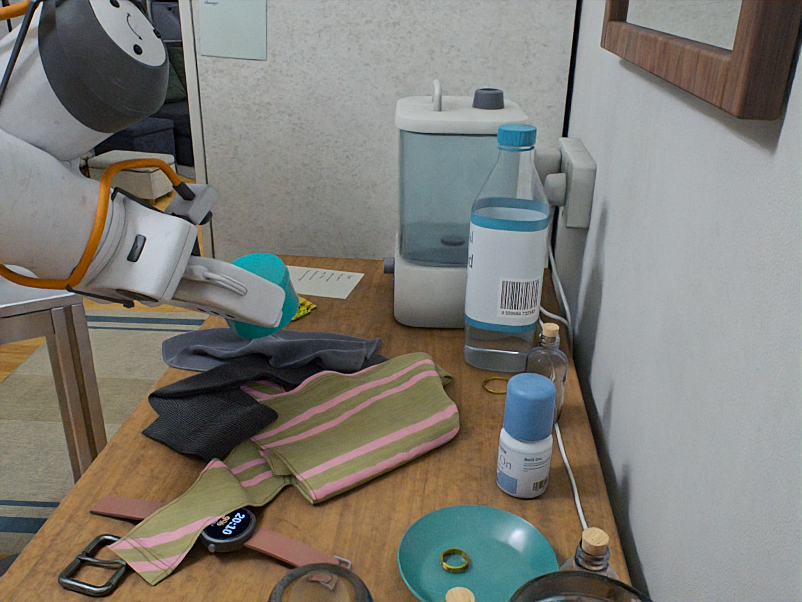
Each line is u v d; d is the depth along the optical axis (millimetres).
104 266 546
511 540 558
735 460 404
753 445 381
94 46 485
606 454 735
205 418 704
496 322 785
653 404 574
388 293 1011
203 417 706
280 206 1223
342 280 1051
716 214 456
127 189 4289
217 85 1152
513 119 808
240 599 510
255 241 1253
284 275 704
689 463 481
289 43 1116
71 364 975
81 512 589
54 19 480
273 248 1255
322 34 1106
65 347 963
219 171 1209
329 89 1138
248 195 1221
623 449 665
